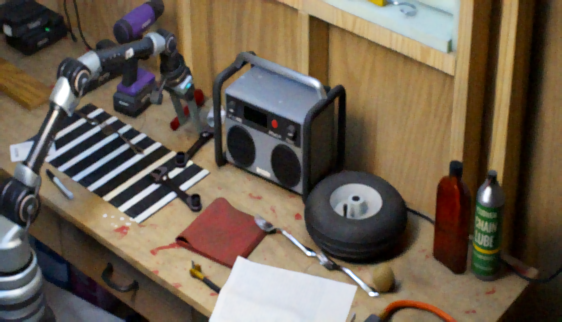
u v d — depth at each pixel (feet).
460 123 8.226
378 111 9.160
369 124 9.278
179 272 8.128
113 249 8.420
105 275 8.605
